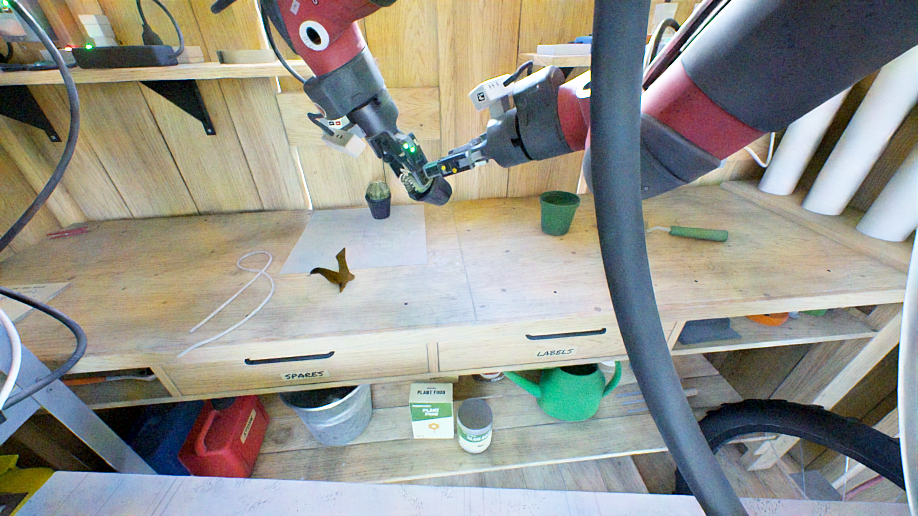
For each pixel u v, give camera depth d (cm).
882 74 74.9
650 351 5.7
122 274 75.3
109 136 91.6
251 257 80.2
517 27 86.7
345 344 59.2
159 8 78.1
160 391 71.2
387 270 74.3
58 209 97.3
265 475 100.5
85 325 61.6
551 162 107.5
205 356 57.6
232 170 99.6
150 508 41.1
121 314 63.9
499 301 64.6
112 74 59.9
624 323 5.8
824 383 93.4
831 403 97.9
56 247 86.4
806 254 75.9
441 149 98.4
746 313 64.7
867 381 97.1
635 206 5.0
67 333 59.9
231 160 98.0
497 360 73.3
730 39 19.0
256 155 97.9
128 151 94.1
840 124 99.2
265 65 61.3
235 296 67.4
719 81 20.0
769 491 113.7
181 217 100.1
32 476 54.6
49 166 93.7
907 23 15.3
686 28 24.6
